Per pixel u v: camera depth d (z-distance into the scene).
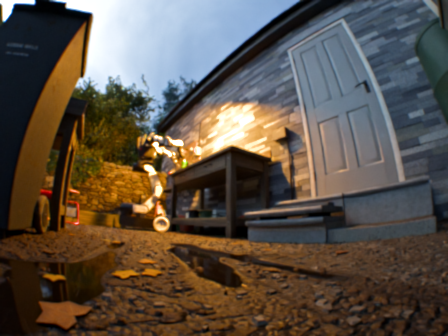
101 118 6.667
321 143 1.916
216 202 3.148
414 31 1.019
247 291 0.337
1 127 0.378
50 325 0.111
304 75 2.174
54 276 0.248
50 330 0.103
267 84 2.644
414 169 1.120
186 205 3.929
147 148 2.716
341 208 1.246
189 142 4.282
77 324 0.138
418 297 0.152
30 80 0.452
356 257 0.497
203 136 3.833
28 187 0.544
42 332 0.093
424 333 0.078
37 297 0.154
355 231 0.908
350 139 1.655
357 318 0.161
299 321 0.196
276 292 0.319
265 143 2.514
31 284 0.182
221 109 3.481
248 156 2.137
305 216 1.131
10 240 0.361
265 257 0.719
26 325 0.087
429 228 0.582
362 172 1.522
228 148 1.963
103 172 4.002
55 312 0.136
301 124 2.123
